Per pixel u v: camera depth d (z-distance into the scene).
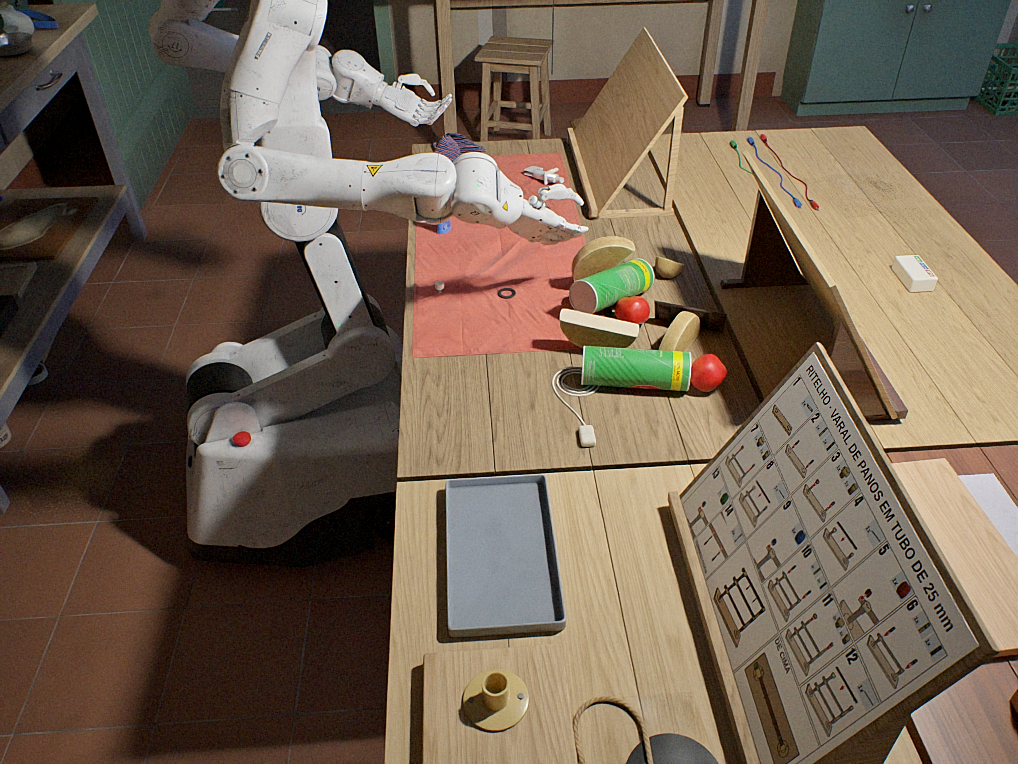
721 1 4.090
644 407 1.407
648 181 2.034
